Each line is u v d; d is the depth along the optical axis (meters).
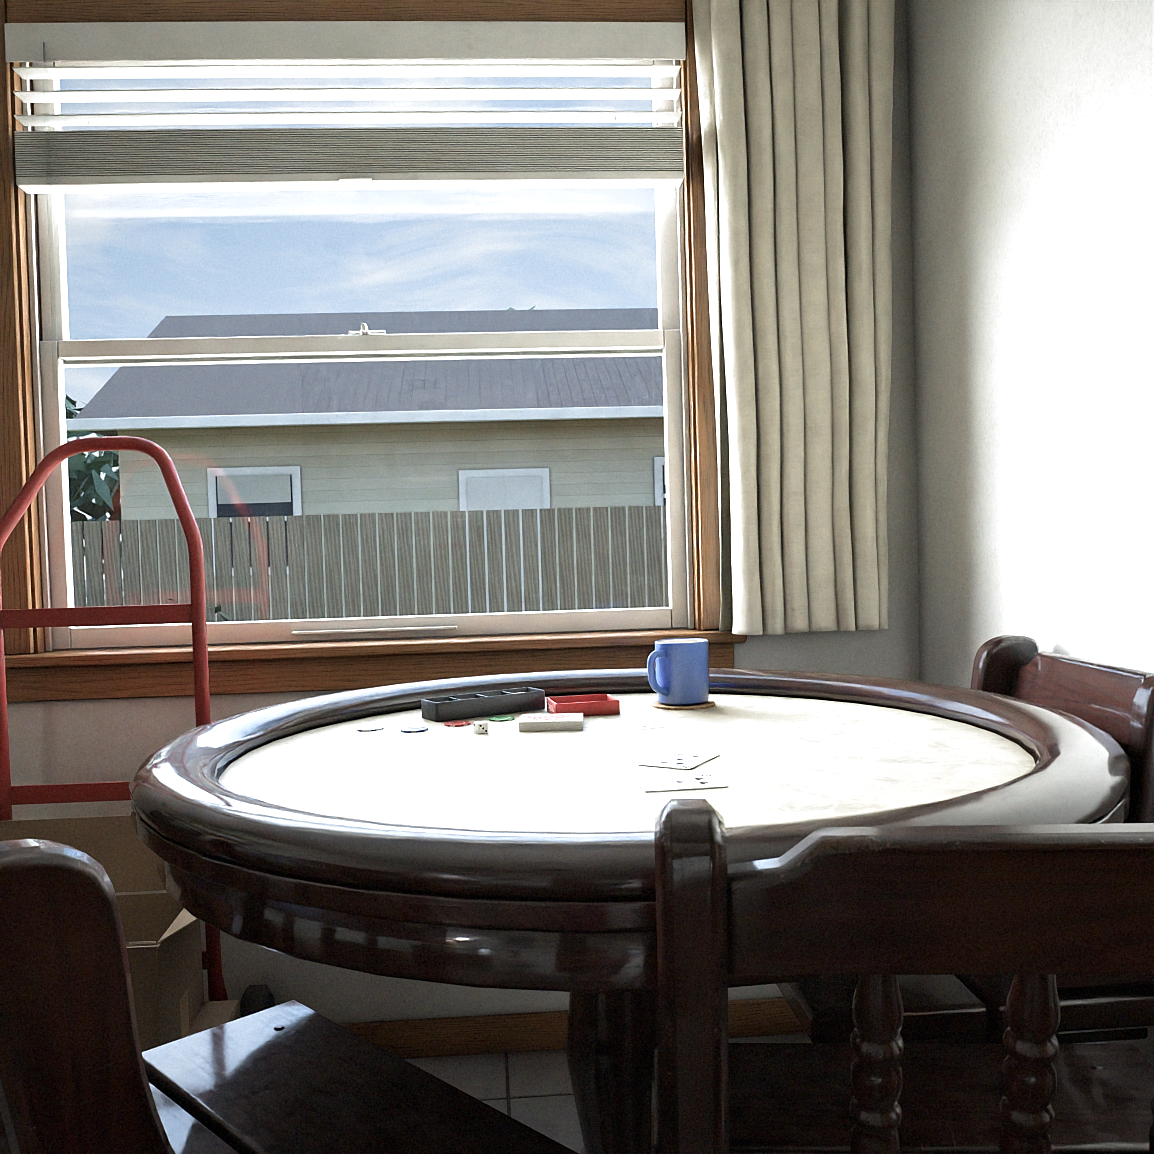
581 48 2.066
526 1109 1.943
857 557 2.054
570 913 0.816
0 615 1.844
